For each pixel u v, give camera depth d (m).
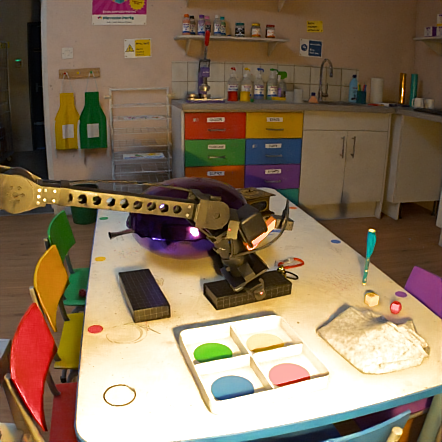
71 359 1.139
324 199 3.268
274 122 2.990
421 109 2.943
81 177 3.405
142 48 3.185
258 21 3.299
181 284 1.041
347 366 0.730
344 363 0.739
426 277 1.114
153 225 1.068
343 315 0.834
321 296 0.984
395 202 3.350
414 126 3.173
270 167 3.089
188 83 3.341
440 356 0.737
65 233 1.594
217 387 0.678
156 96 3.331
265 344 0.797
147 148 3.446
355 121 3.120
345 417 0.625
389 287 1.019
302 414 0.618
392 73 3.674
